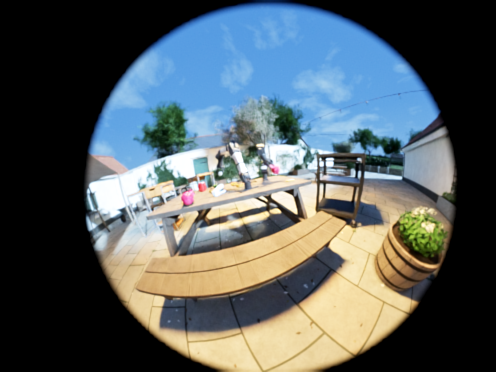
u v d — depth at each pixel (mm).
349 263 508
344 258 582
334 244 795
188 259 330
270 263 375
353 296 223
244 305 328
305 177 5427
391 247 232
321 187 3041
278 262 376
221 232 1228
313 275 532
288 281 526
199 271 282
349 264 499
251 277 298
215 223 1469
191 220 1527
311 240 488
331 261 609
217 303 299
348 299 223
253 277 299
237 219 1603
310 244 459
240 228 1335
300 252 418
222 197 608
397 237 239
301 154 7103
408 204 673
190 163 3395
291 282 513
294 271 613
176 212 420
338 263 560
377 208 1106
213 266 332
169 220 410
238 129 3434
